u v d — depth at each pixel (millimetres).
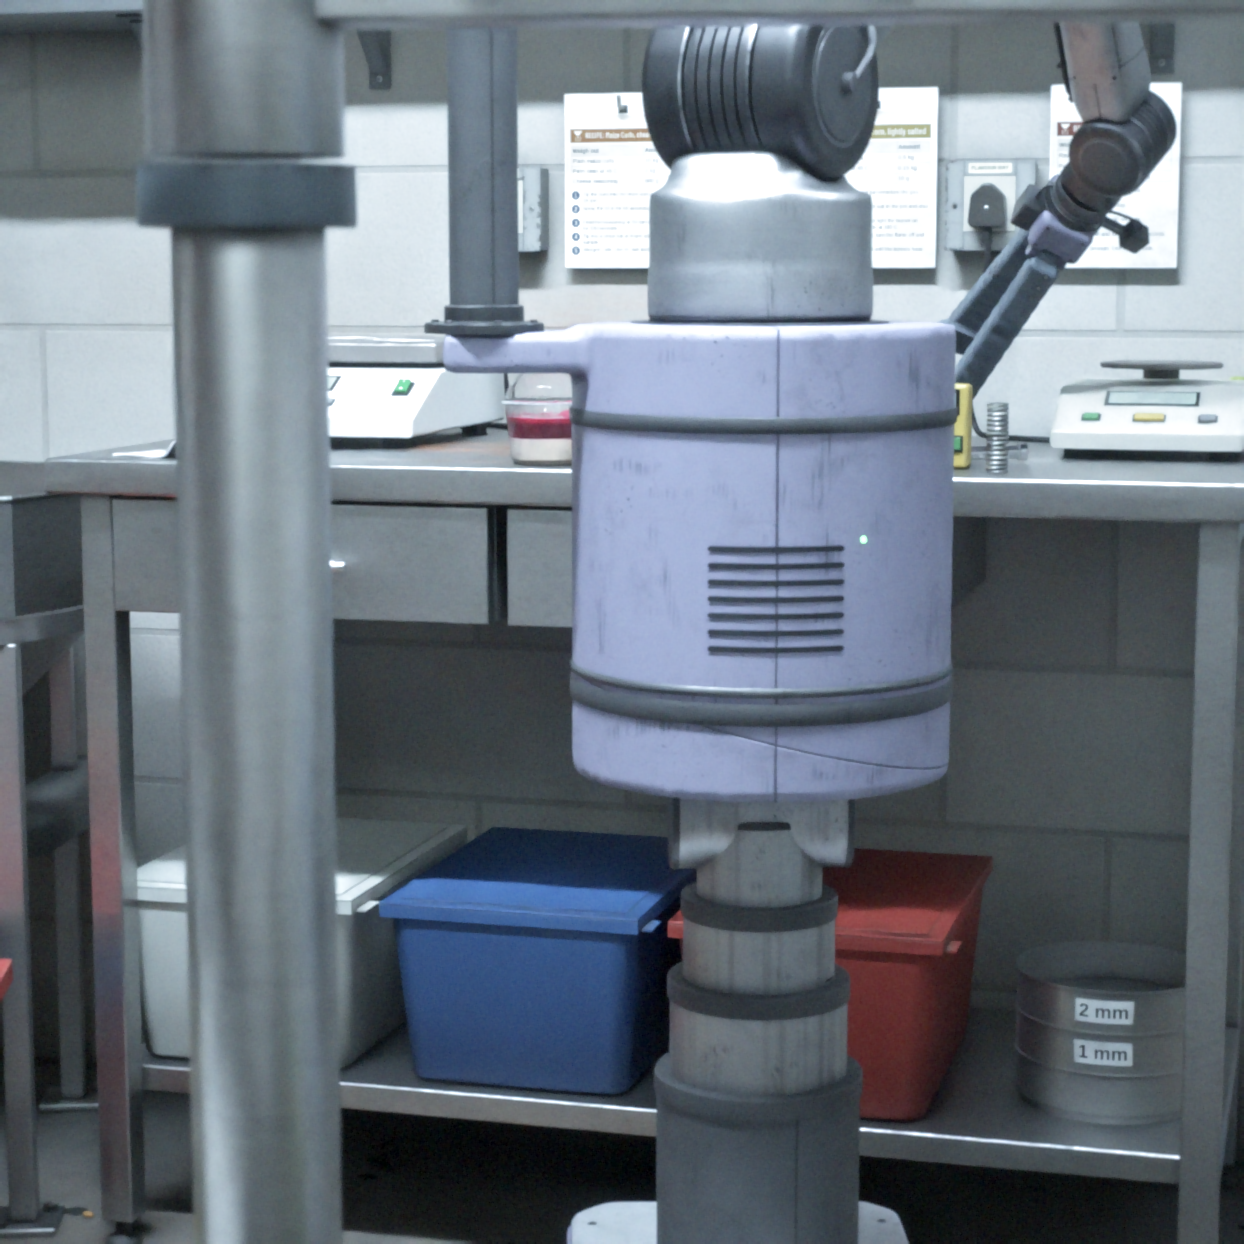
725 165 1919
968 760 3160
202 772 1060
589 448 1911
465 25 1038
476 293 1908
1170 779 3097
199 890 1069
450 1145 3213
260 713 1050
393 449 2867
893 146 3066
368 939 2874
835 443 1835
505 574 2700
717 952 1978
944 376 1903
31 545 2862
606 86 3169
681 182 1935
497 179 1899
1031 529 3102
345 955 2824
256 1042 1069
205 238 1027
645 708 1884
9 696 2854
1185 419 2698
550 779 3308
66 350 3409
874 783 1884
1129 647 3090
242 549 1041
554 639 3282
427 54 3225
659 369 1845
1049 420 3079
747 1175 1970
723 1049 1973
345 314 3299
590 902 2773
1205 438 2668
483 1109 2783
